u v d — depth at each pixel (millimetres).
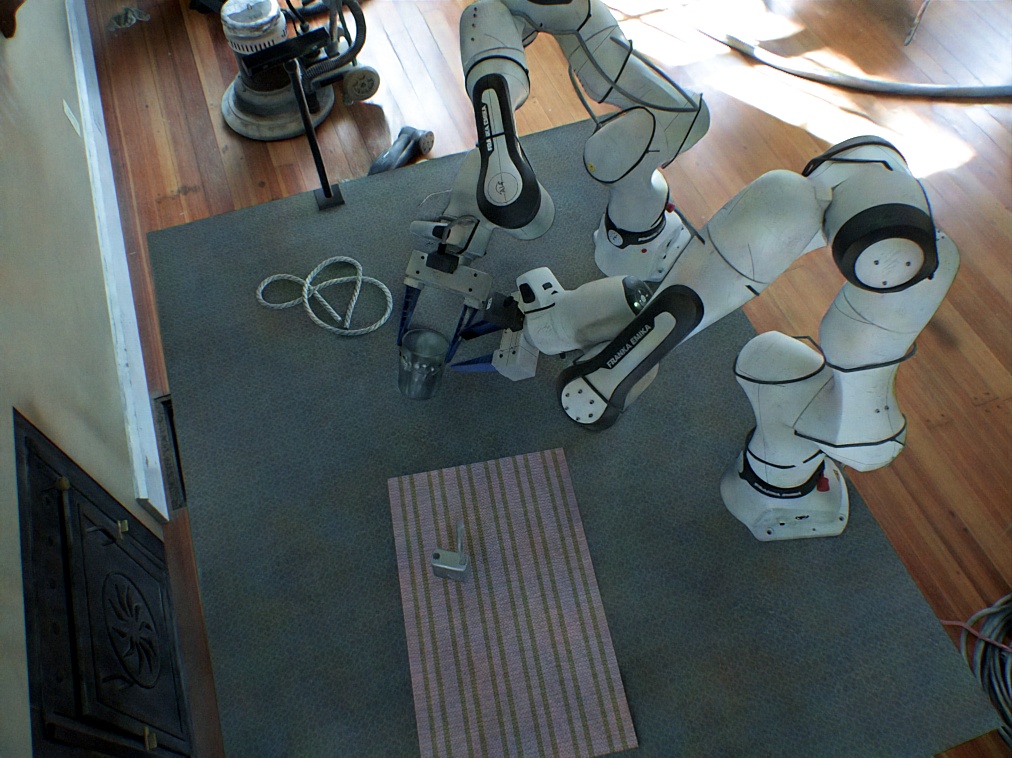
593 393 1058
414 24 3532
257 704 1270
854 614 1329
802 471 1246
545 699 1263
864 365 1031
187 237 1791
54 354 1925
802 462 1231
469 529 1414
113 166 3095
